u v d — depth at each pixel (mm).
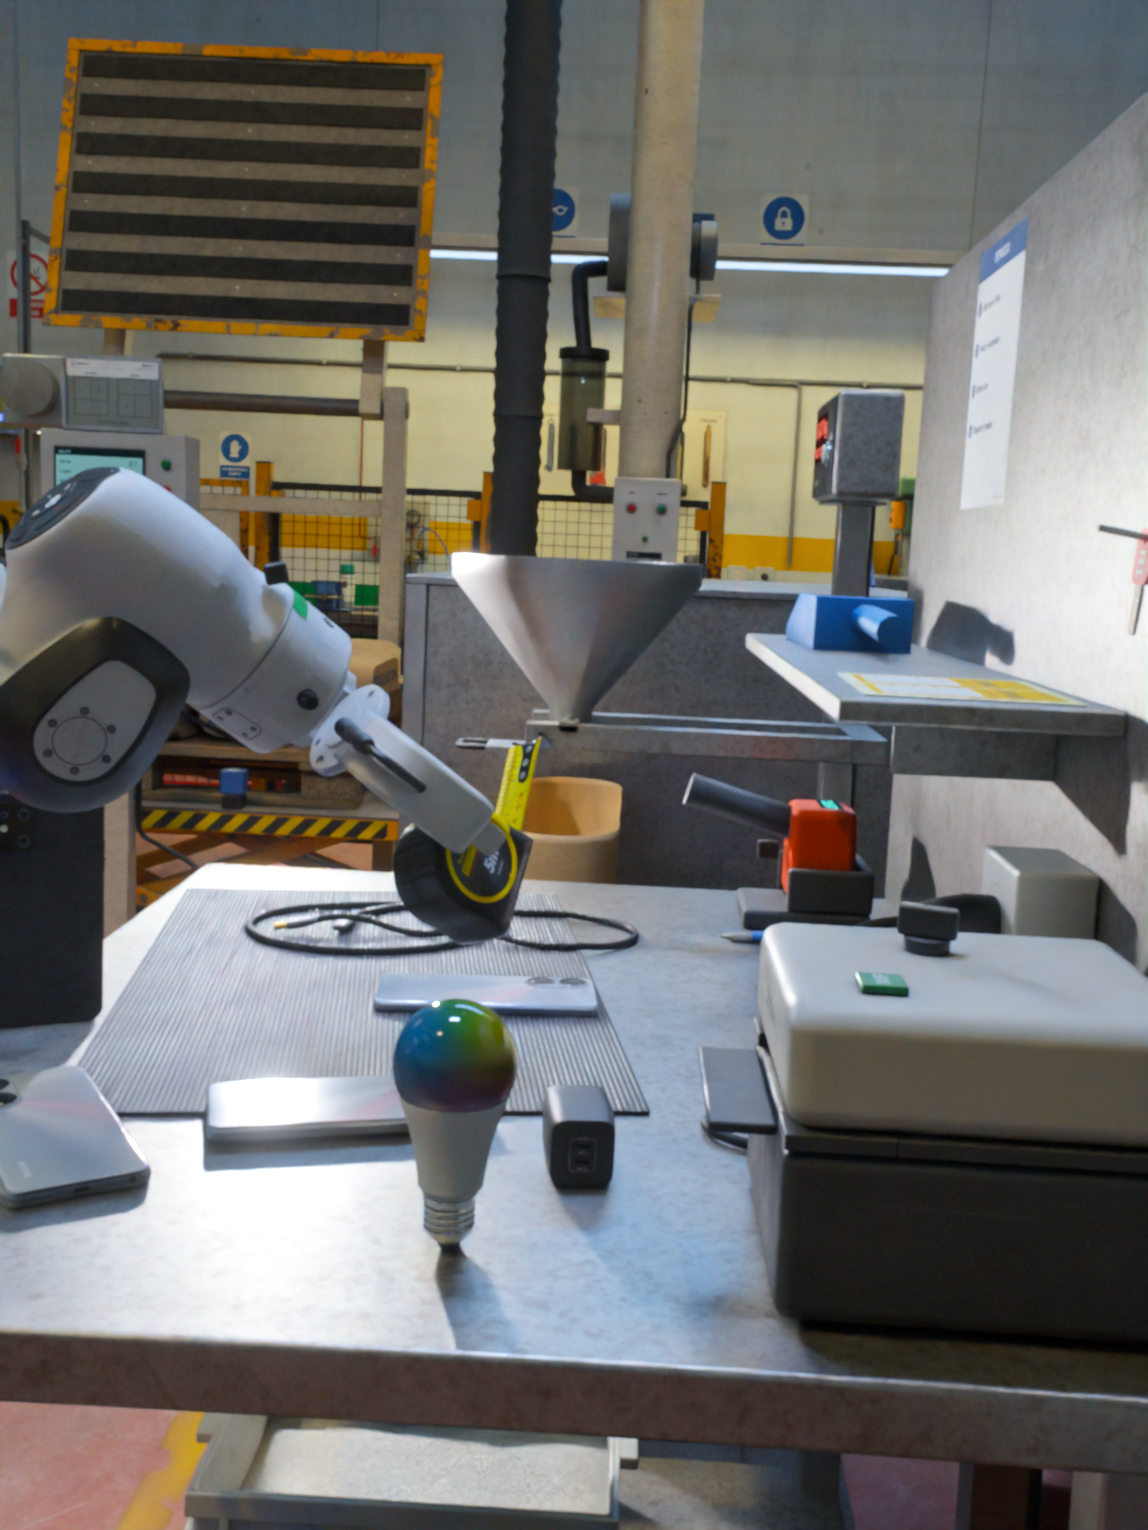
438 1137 719
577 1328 675
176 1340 655
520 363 4566
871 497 1806
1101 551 903
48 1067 972
